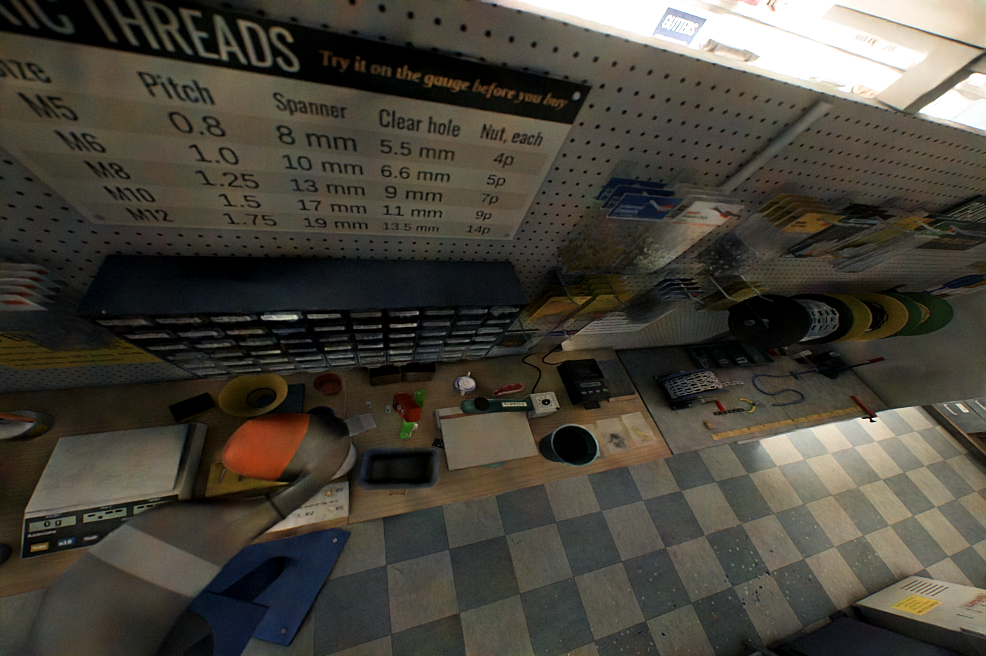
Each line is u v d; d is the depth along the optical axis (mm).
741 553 1917
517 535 1721
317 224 512
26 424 842
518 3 329
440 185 479
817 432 2619
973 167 659
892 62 2353
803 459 2427
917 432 2875
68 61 286
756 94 429
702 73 391
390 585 1490
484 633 1461
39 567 740
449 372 1271
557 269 772
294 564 1453
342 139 391
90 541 756
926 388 1669
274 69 316
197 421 983
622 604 1638
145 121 340
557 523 1798
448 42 322
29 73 290
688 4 1834
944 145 583
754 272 982
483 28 316
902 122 516
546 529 1768
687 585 1753
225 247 533
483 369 1313
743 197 630
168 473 822
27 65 284
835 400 1725
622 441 1253
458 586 1540
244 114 348
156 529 360
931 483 2557
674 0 1806
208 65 305
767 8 1909
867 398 1791
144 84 310
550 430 1216
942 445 2844
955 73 448
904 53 2187
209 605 781
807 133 505
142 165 382
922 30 482
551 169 491
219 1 270
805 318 965
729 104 436
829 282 1177
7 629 1186
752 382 1671
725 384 1612
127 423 941
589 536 1794
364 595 1450
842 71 2363
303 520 870
